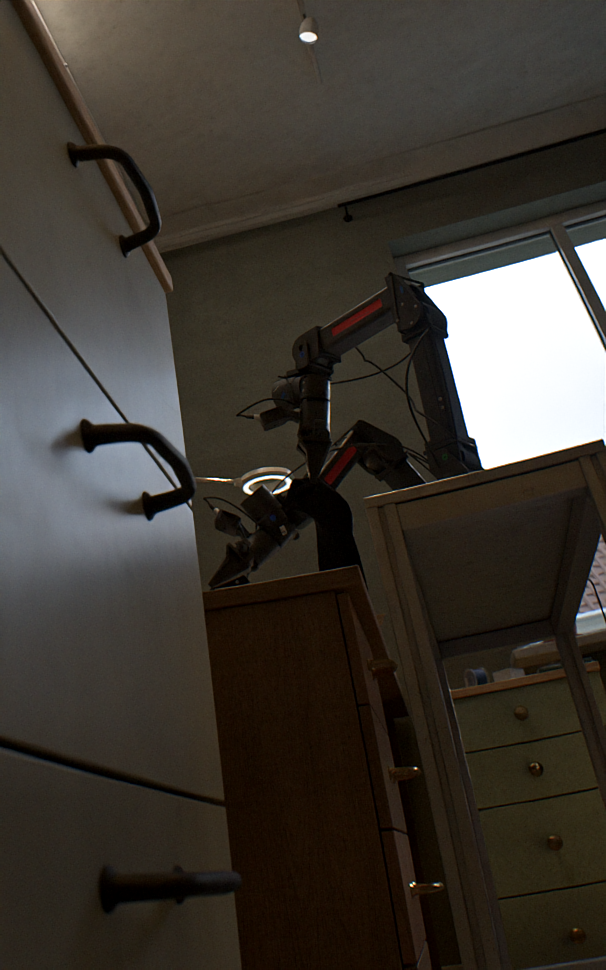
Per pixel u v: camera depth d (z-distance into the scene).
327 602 1.208
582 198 3.184
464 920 0.739
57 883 0.303
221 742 1.128
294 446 2.935
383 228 3.387
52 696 0.355
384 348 3.047
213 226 3.571
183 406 3.209
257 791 1.066
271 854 1.005
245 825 1.041
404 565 1.020
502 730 1.783
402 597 1.001
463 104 3.304
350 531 1.420
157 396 0.725
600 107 3.275
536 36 3.062
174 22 3.014
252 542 1.551
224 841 0.534
